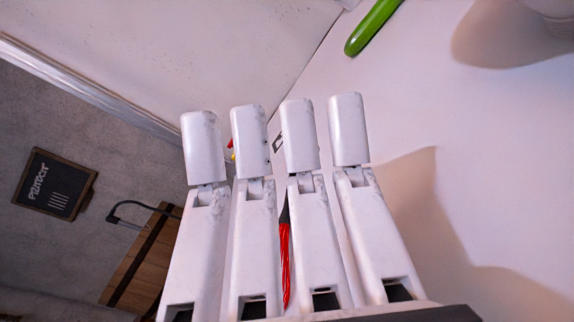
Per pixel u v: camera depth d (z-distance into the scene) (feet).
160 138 2.027
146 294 2.962
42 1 1.650
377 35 1.060
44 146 3.752
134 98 2.041
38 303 4.673
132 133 3.932
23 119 3.556
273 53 2.059
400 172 0.523
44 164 3.826
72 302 5.020
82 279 4.880
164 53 1.948
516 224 0.307
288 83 2.193
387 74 0.800
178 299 0.194
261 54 2.043
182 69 2.018
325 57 1.687
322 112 1.148
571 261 0.252
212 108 2.161
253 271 0.204
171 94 2.050
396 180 0.520
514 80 0.410
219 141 0.284
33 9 1.656
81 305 5.064
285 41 2.048
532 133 0.345
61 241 4.449
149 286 2.956
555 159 0.308
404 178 0.504
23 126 3.592
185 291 0.197
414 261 0.394
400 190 0.497
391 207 0.493
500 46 0.471
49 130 3.674
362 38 1.070
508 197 0.330
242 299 0.202
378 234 0.217
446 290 0.335
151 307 3.033
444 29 0.659
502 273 0.294
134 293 2.923
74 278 4.838
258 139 0.266
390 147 0.594
